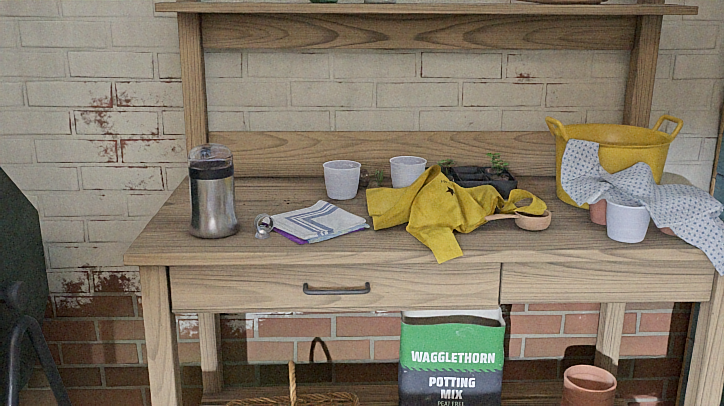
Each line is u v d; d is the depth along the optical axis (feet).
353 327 6.543
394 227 4.662
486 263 4.374
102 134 5.915
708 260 4.331
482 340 5.196
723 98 6.043
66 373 6.558
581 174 4.897
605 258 4.291
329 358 6.629
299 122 5.946
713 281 4.516
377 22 5.536
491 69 5.883
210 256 4.177
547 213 4.659
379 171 5.892
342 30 5.543
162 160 5.998
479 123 6.021
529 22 5.586
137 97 5.828
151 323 4.380
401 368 5.350
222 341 6.538
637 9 5.080
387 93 5.906
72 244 6.195
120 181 6.033
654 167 4.907
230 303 4.381
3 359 4.760
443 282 4.400
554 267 4.437
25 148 5.919
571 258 4.281
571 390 5.480
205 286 4.339
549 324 6.624
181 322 6.452
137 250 4.212
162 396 4.537
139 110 5.870
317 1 5.084
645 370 6.814
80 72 5.746
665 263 4.462
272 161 5.827
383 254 4.221
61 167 5.981
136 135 5.932
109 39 5.690
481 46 5.626
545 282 4.466
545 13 5.060
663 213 4.267
